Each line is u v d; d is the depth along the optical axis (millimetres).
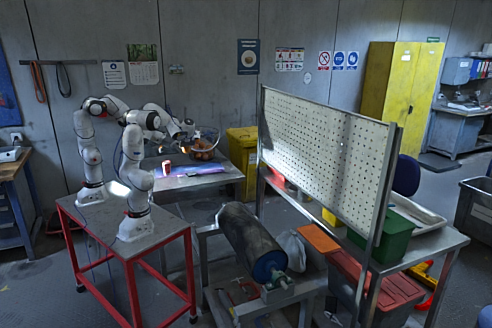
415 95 4481
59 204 2098
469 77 5102
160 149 2327
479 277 2678
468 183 3147
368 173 1437
